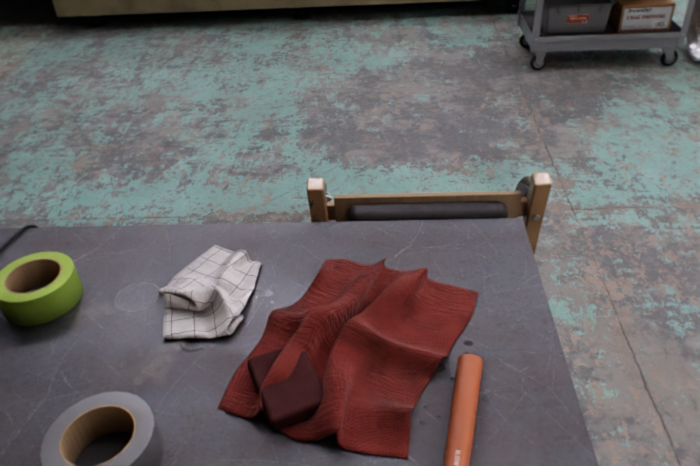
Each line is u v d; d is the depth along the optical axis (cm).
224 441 76.9
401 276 96.3
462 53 418.0
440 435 76.0
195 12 514.8
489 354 85.7
